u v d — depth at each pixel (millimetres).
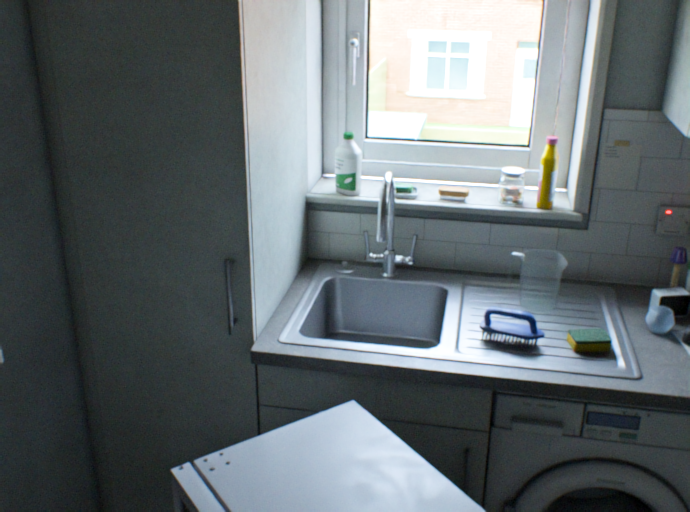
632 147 2085
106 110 1719
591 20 2102
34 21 1675
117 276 1882
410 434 1895
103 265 1878
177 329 1908
